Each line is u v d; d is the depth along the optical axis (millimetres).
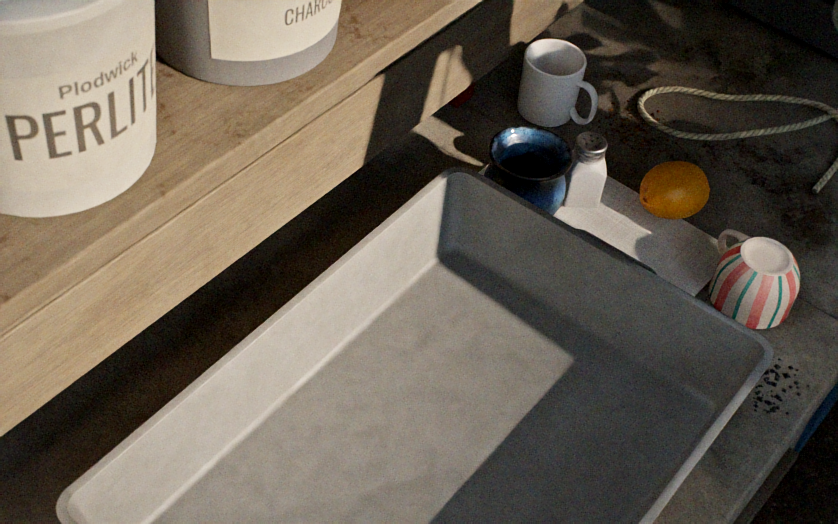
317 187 1466
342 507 1254
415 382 1372
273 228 1433
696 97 1775
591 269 1409
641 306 1389
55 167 806
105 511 1164
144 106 836
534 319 1451
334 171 1479
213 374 1223
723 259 1473
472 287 1478
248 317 1421
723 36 1884
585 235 1403
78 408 1315
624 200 1606
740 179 1660
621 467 1317
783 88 1807
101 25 746
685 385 1398
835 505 2272
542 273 1455
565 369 1403
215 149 902
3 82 745
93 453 1278
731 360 1347
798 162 1695
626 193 1615
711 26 1900
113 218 846
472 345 1416
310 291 1310
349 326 1399
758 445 1358
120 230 842
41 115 770
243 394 1278
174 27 926
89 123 793
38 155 794
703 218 1601
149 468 1195
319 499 1258
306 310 1314
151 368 1359
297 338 1320
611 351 1427
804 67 1847
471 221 1487
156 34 954
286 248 1501
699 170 1562
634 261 1412
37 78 747
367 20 1027
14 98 755
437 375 1381
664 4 1930
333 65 982
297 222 1533
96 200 846
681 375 1397
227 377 1243
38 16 716
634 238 1559
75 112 779
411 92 1532
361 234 1528
